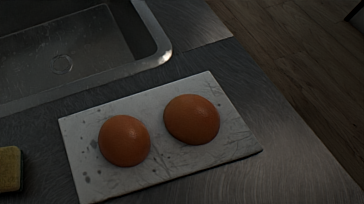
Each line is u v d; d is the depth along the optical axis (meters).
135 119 0.390
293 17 1.483
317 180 0.338
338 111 1.196
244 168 0.360
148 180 0.364
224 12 1.588
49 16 0.785
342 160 1.099
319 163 0.346
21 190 0.396
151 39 0.506
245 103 0.403
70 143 0.412
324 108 1.213
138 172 0.371
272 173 0.351
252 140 0.365
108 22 0.754
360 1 1.315
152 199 0.362
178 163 0.368
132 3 0.550
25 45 0.770
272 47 1.414
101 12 0.779
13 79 0.715
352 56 1.310
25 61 0.739
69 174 0.399
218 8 1.611
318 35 1.400
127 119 0.384
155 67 0.464
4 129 0.459
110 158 0.375
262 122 0.385
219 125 0.369
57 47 0.743
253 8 1.563
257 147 0.359
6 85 0.709
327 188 0.331
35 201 0.389
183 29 0.494
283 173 0.348
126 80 0.462
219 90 0.409
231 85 0.422
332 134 1.154
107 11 0.776
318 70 1.306
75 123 0.427
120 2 0.638
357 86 1.235
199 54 0.461
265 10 1.541
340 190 0.328
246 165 0.361
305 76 1.303
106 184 0.371
